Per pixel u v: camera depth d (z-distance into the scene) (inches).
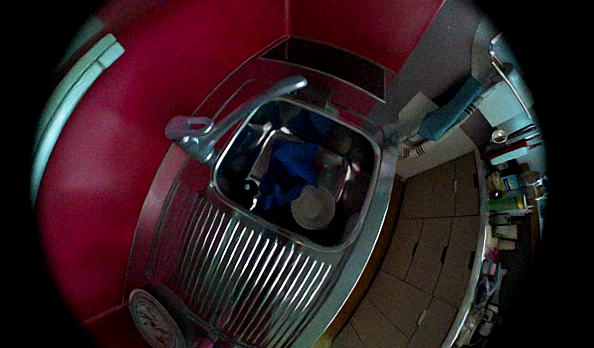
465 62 6.42
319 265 10.02
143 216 10.23
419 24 7.02
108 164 5.58
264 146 18.77
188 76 9.80
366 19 10.75
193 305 8.45
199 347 5.53
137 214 9.83
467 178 16.42
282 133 19.34
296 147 16.42
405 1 5.48
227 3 6.77
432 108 17.38
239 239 10.48
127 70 4.14
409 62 13.28
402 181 47.82
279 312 8.79
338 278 9.35
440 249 18.11
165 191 11.02
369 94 14.26
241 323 8.24
